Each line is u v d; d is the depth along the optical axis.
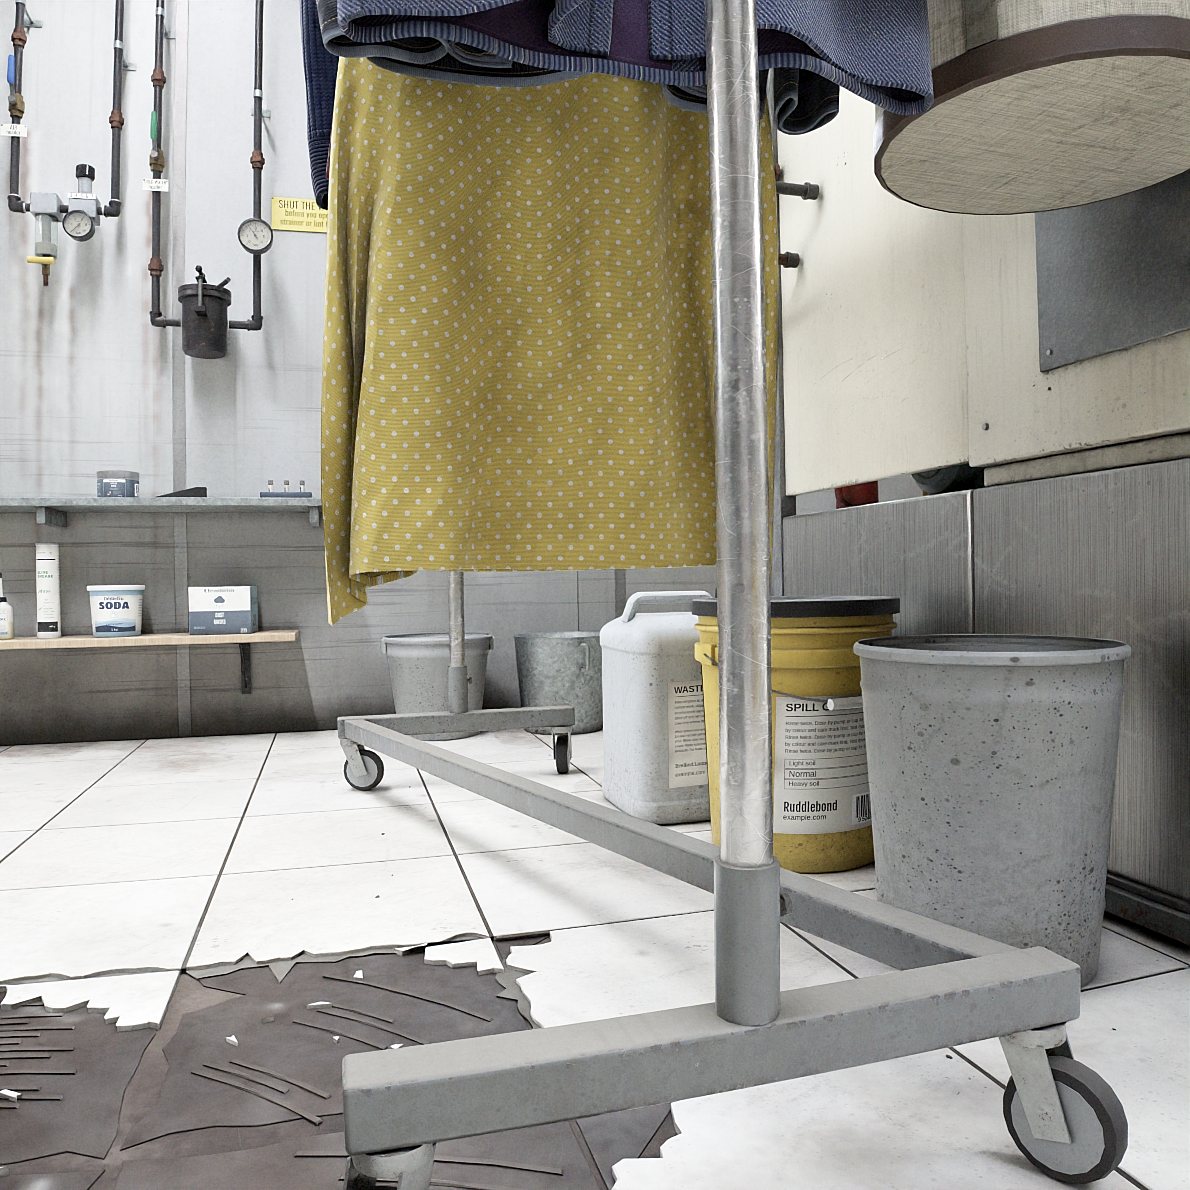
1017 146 0.828
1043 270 1.099
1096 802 0.838
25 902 1.133
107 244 2.345
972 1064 0.730
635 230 0.922
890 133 0.810
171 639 2.213
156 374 2.383
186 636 2.224
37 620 2.205
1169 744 0.955
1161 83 0.710
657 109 0.931
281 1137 0.656
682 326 0.968
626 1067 0.499
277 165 2.461
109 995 0.873
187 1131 0.661
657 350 0.933
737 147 0.519
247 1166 0.618
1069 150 0.834
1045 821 0.822
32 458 2.302
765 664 0.526
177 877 1.244
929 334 1.351
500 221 0.904
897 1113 0.663
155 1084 0.726
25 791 1.772
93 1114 0.677
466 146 0.883
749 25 0.521
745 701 0.523
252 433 2.451
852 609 1.201
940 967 0.592
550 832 1.458
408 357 0.859
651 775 1.480
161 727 2.393
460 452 0.880
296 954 0.983
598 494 0.925
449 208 0.872
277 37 2.456
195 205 2.404
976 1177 0.584
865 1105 0.675
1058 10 0.681
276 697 2.473
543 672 2.372
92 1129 0.657
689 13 0.674
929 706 0.854
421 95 0.860
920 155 0.850
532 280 0.902
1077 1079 0.565
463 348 0.883
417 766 1.444
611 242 0.923
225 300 2.314
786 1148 0.626
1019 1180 0.578
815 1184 0.585
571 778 1.857
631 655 1.502
